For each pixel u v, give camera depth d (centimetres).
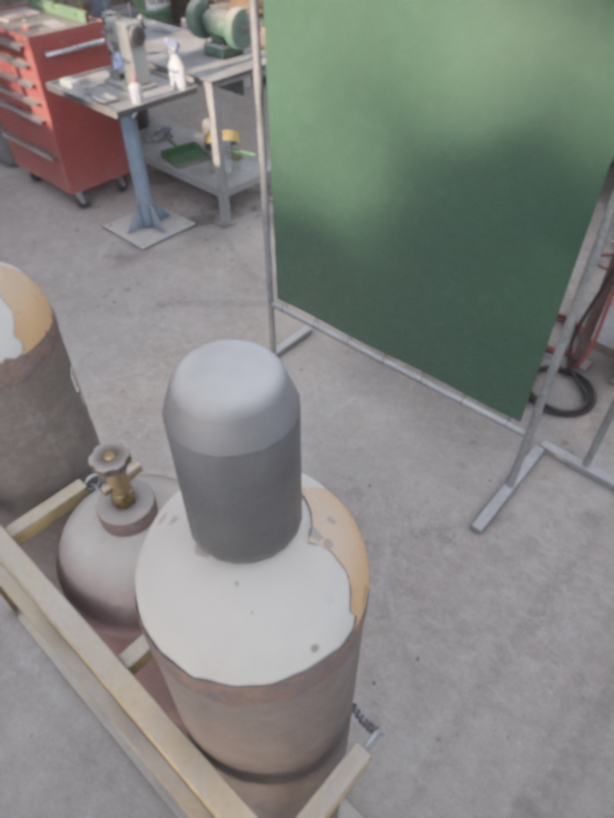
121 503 86.6
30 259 345.8
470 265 186.6
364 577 58.2
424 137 173.1
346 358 284.2
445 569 206.3
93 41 335.4
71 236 363.9
